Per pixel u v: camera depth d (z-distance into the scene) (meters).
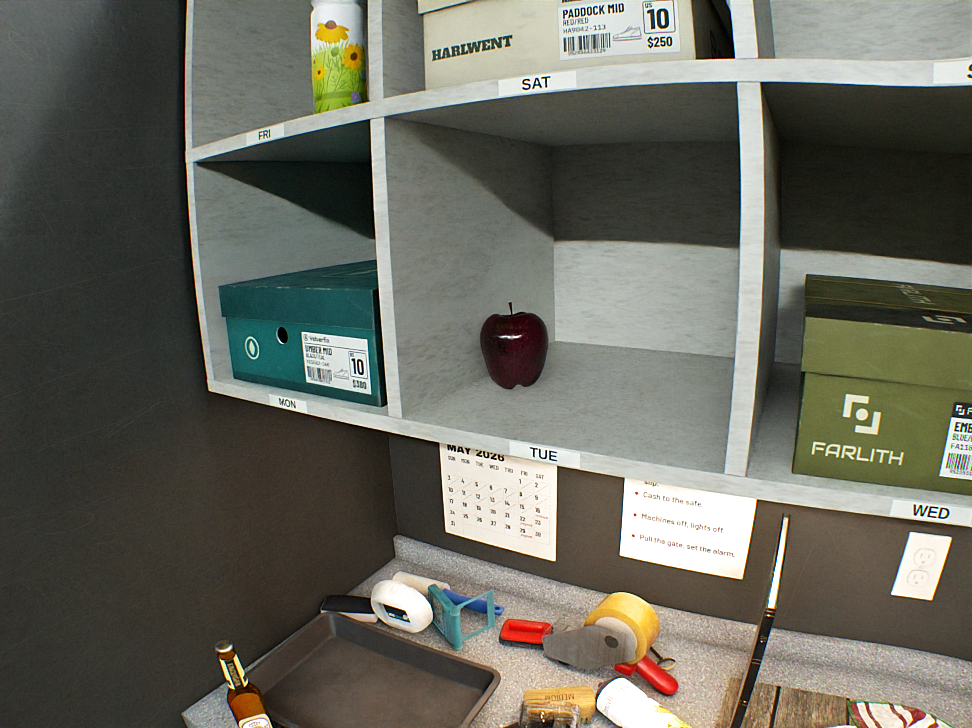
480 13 0.481
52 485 0.584
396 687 0.842
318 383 0.681
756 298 0.403
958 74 0.288
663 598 0.948
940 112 0.367
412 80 0.556
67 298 0.589
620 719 0.719
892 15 0.563
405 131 0.558
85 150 0.578
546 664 0.893
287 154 0.755
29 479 0.556
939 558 0.683
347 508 1.087
